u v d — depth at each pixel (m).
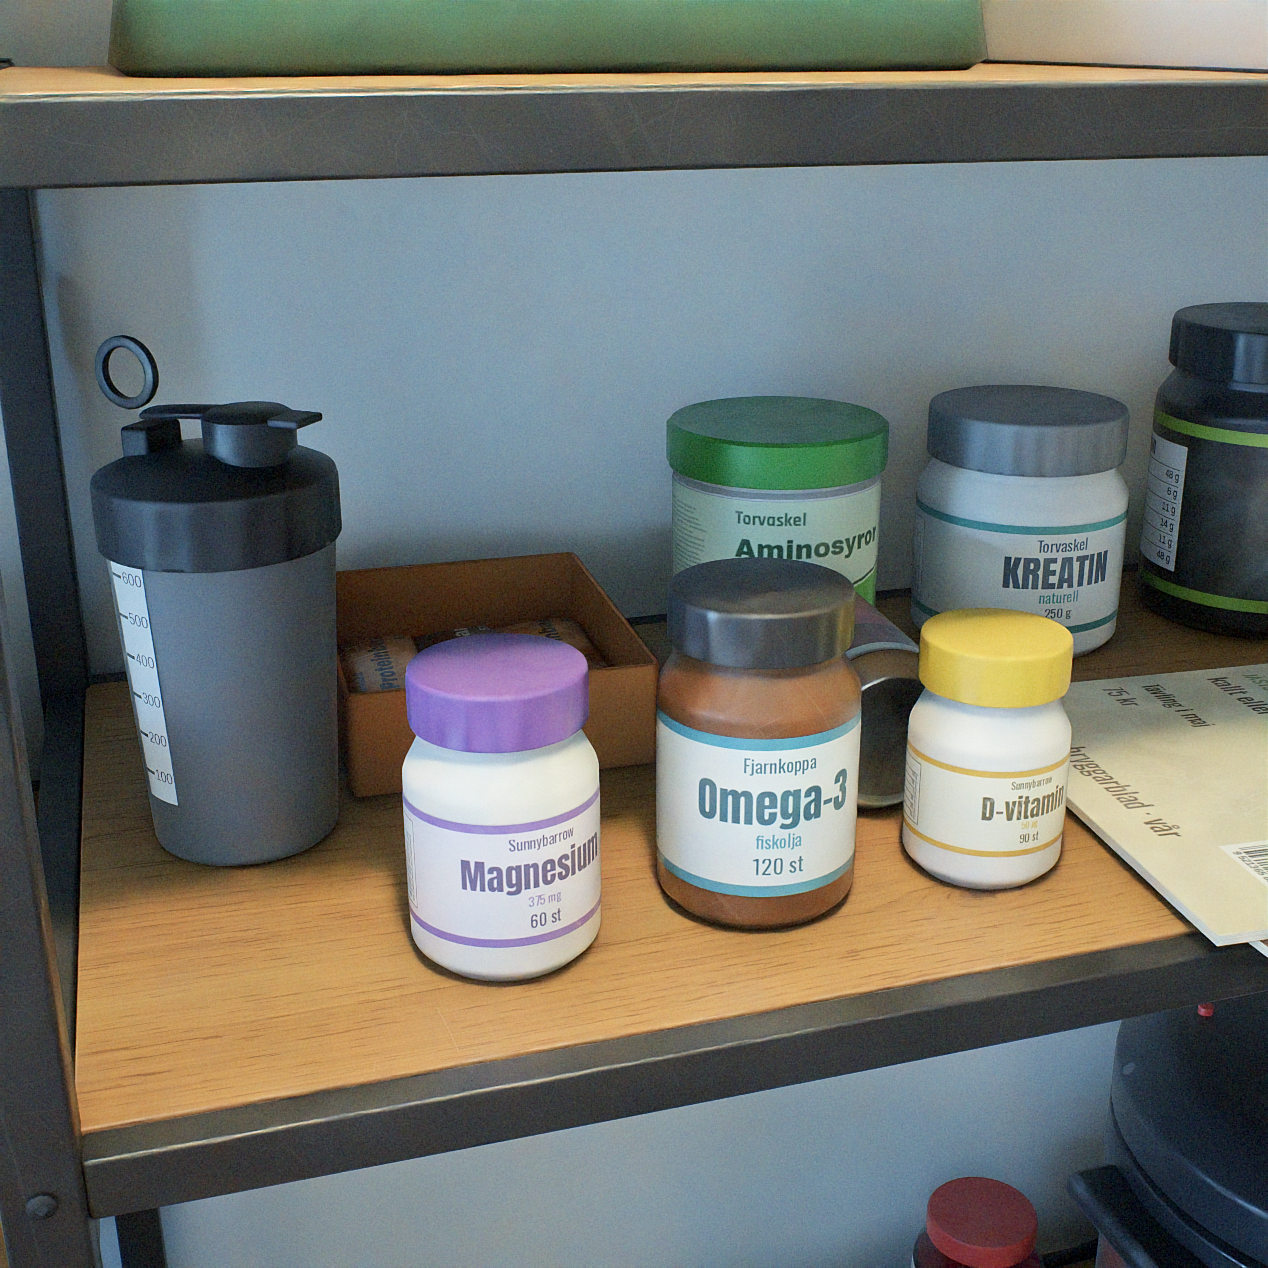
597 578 0.845
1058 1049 1.049
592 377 0.809
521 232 0.775
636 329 0.808
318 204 0.744
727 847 0.529
